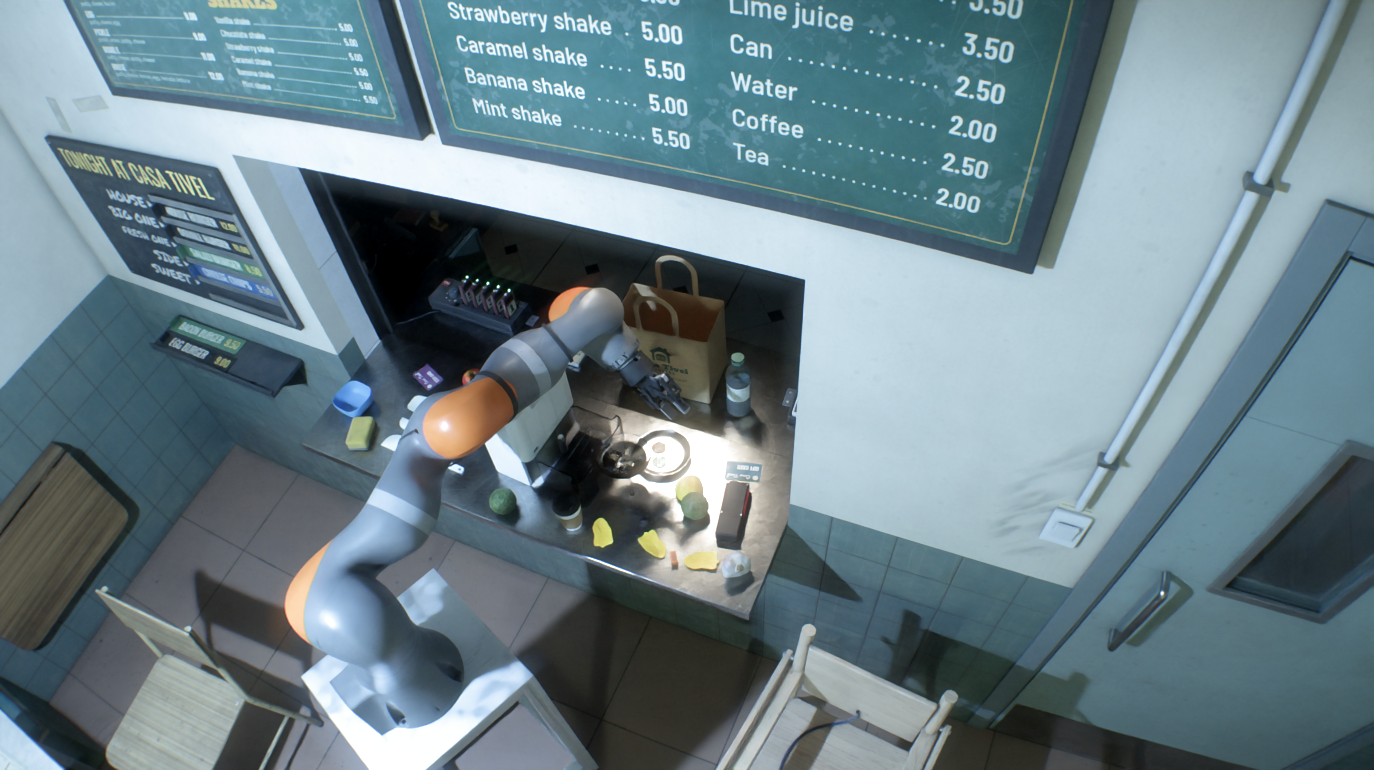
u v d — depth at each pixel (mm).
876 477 1657
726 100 1070
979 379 1329
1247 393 1098
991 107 926
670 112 1121
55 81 1720
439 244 2676
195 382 2962
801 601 2250
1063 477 1430
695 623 2701
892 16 888
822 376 1482
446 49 1176
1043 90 881
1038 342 1217
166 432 2959
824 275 1292
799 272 1308
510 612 2838
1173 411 1203
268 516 3114
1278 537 2705
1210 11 752
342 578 1432
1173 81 831
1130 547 1485
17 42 1651
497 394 1586
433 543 3020
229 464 3281
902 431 1512
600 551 1918
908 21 885
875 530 1815
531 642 2766
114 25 1415
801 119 1049
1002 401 1347
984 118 942
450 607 1857
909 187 1064
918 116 977
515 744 2542
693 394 2197
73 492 2490
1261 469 1208
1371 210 822
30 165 2118
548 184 1371
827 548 1961
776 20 950
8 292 2166
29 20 1560
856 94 988
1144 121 883
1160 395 1191
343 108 1365
